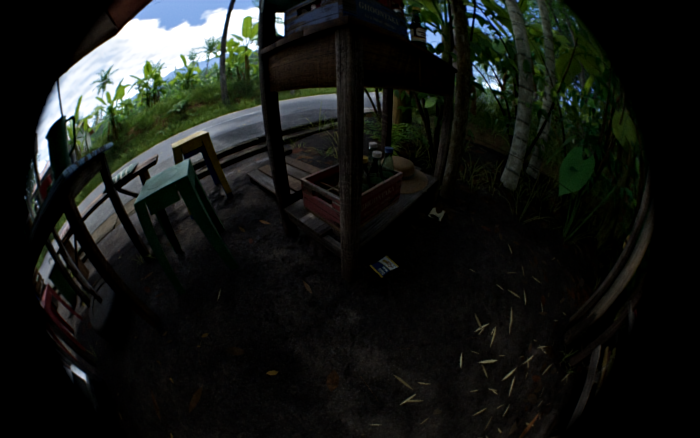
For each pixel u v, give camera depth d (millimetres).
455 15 463
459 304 603
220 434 192
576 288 417
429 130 1405
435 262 777
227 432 211
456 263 760
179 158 862
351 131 399
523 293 560
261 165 1620
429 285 691
